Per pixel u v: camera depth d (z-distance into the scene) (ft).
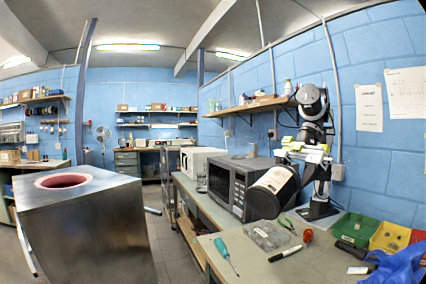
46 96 4.615
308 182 1.155
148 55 10.920
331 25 2.065
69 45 6.953
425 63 0.613
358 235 1.398
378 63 1.451
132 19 6.345
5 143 3.929
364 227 1.507
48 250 1.309
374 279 0.585
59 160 5.142
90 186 2.512
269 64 3.853
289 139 1.457
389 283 0.375
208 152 5.015
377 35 1.294
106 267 2.215
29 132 4.659
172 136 14.384
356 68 1.858
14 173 4.115
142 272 3.033
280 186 1.076
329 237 1.590
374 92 1.629
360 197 1.889
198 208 3.558
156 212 3.328
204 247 1.741
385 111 1.495
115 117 12.509
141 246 3.140
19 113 4.305
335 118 2.391
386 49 1.232
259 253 1.573
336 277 0.917
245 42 9.350
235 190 2.674
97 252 2.130
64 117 5.420
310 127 1.290
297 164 2.773
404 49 0.914
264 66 4.034
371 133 1.760
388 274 0.513
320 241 1.565
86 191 2.252
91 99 11.595
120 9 5.344
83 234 1.965
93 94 11.626
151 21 6.818
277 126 3.784
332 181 2.447
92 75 11.416
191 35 8.618
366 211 1.736
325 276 0.988
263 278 1.179
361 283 0.576
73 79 5.431
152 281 3.277
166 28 7.664
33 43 4.597
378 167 1.636
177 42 9.391
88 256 1.942
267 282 1.118
